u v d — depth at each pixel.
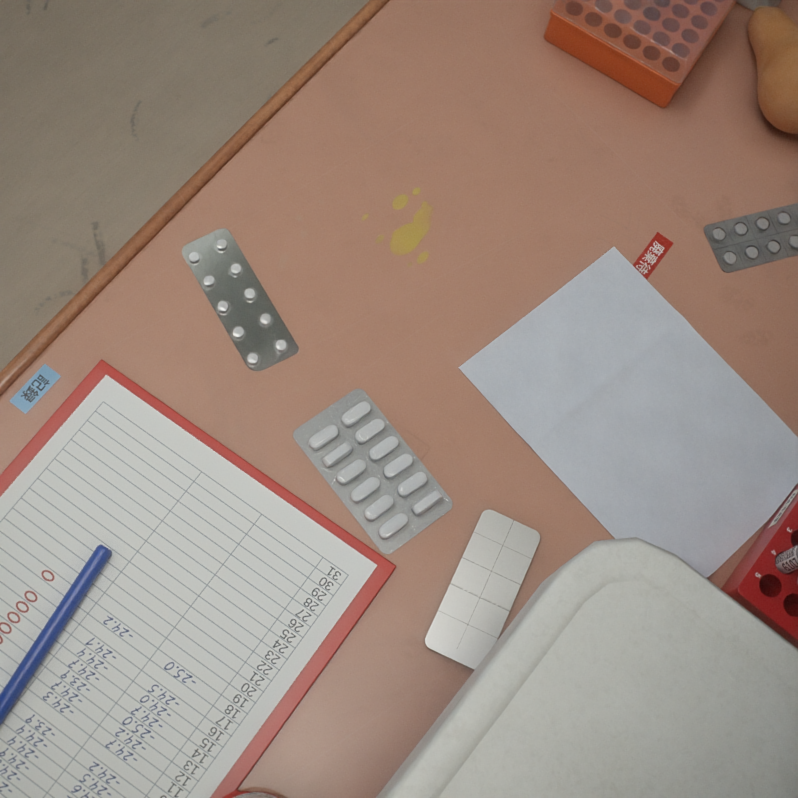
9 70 1.761
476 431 0.714
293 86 0.790
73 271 1.651
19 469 0.670
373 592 0.668
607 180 0.791
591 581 0.472
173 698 0.633
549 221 0.774
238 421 0.699
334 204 0.760
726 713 0.460
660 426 0.728
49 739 0.618
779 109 0.785
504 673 0.455
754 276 0.776
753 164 0.810
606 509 0.704
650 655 0.465
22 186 1.691
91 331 0.709
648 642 0.467
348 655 0.657
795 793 0.451
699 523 0.708
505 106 0.803
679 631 0.470
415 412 0.714
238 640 0.649
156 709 0.630
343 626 0.659
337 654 0.656
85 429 0.683
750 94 0.832
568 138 0.799
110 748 0.620
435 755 0.440
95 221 1.684
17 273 1.641
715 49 0.843
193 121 1.763
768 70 0.789
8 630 0.636
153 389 0.701
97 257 1.663
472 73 0.810
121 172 1.718
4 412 0.685
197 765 0.622
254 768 0.629
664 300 0.761
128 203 1.700
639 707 0.457
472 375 0.726
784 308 0.770
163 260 0.732
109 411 0.688
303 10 1.861
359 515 0.686
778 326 0.765
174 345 0.712
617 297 0.758
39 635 0.630
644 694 0.459
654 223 0.782
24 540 0.655
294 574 0.666
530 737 0.448
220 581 0.660
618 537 0.698
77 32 1.799
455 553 0.685
